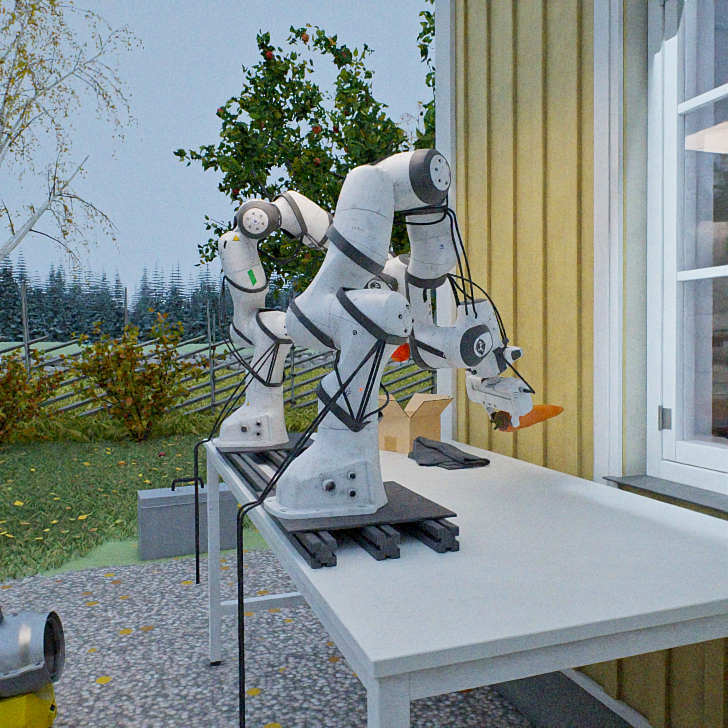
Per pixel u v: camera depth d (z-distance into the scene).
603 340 1.647
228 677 2.300
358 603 0.864
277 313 1.911
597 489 1.522
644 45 1.615
